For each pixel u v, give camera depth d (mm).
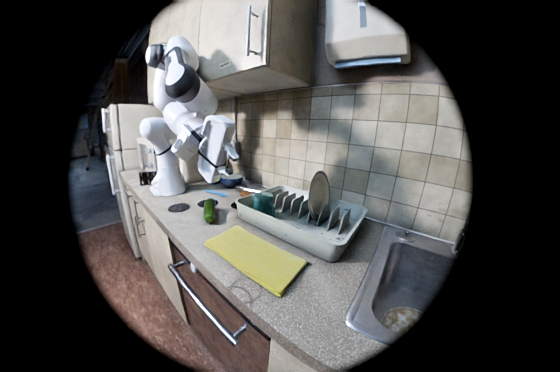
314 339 275
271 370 418
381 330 277
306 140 861
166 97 771
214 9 661
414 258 538
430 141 543
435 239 570
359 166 723
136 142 1402
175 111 515
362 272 434
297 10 602
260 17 524
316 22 716
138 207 1132
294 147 913
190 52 565
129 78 3066
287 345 280
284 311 330
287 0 551
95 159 6800
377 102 632
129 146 1367
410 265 547
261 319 315
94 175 4384
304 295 368
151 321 1032
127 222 1464
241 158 1204
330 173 812
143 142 1214
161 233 823
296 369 343
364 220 719
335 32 559
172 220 651
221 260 464
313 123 821
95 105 7550
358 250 525
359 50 545
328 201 733
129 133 1345
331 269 447
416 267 534
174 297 968
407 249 552
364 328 285
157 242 929
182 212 719
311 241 489
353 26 516
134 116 1345
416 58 515
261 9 515
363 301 346
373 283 394
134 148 1400
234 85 839
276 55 577
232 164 1281
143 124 739
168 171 867
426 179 571
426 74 508
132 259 1595
